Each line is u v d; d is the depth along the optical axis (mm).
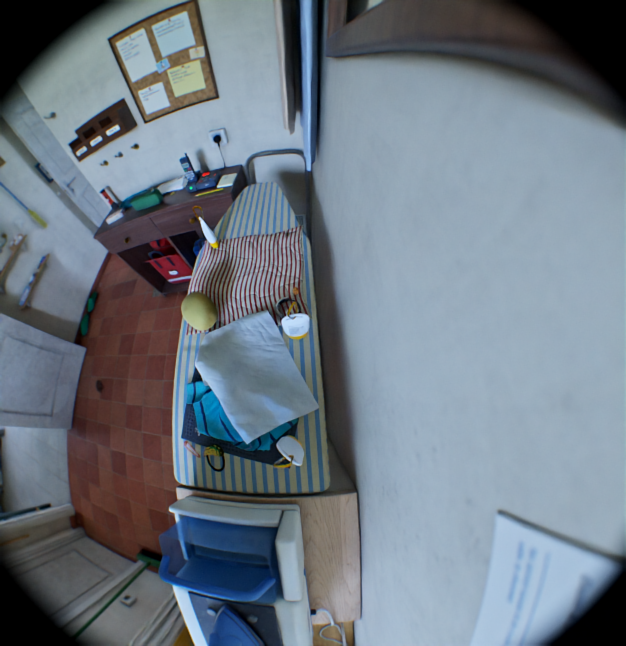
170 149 633
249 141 708
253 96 498
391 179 134
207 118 547
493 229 57
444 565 63
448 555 63
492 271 62
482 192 56
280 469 324
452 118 53
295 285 457
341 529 279
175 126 532
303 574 197
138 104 355
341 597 209
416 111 74
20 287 609
